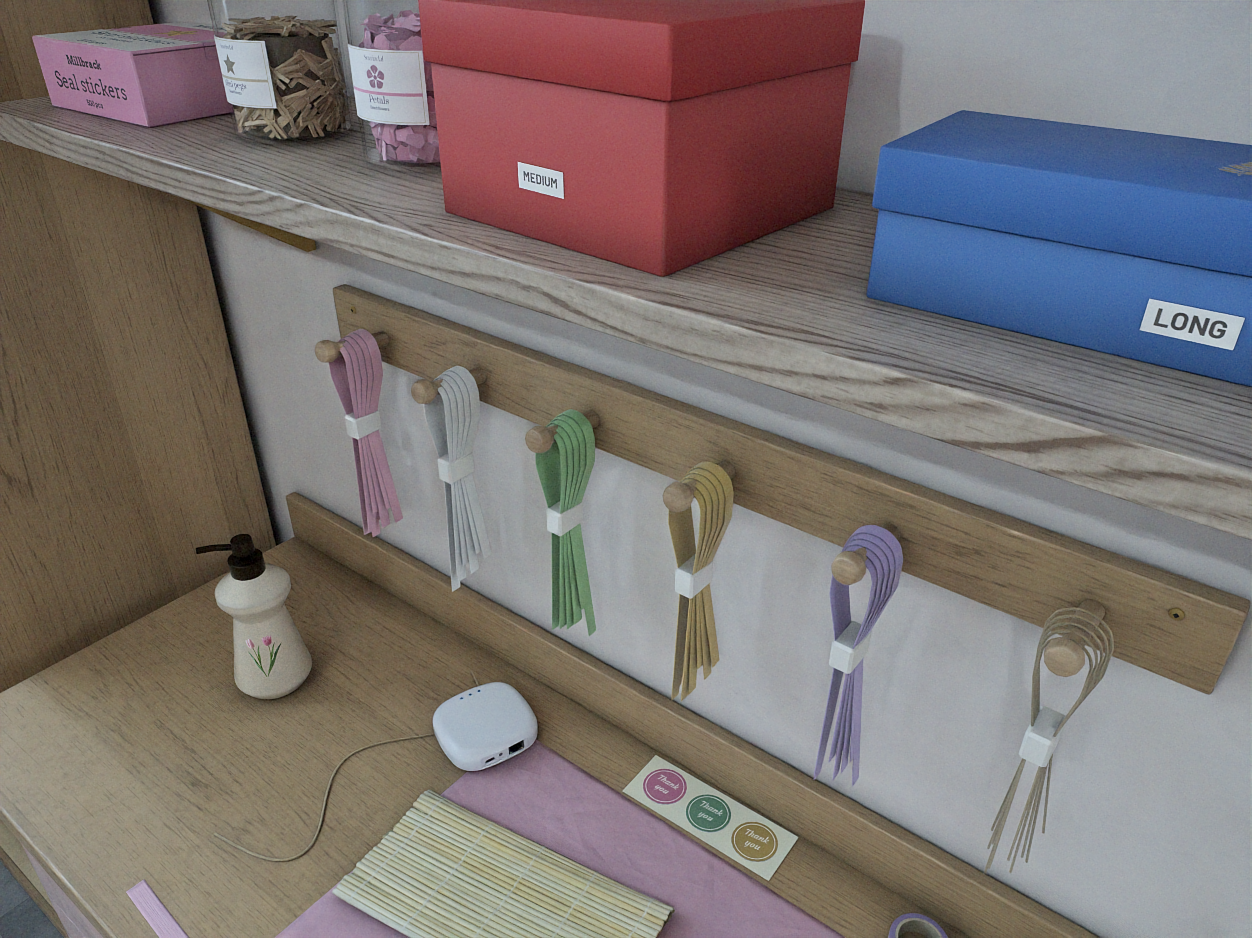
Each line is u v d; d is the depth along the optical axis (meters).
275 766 0.860
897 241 0.379
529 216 0.456
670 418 0.690
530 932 0.715
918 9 0.487
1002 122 0.406
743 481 0.671
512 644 0.958
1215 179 0.326
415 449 0.948
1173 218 0.317
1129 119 0.450
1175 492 0.293
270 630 0.896
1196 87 0.429
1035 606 0.569
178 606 1.050
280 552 1.139
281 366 1.044
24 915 1.697
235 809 0.819
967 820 0.698
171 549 1.094
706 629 0.715
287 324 1.000
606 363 0.732
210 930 0.724
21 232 0.862
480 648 0.997
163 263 0.977
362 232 0.492
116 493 1.018
